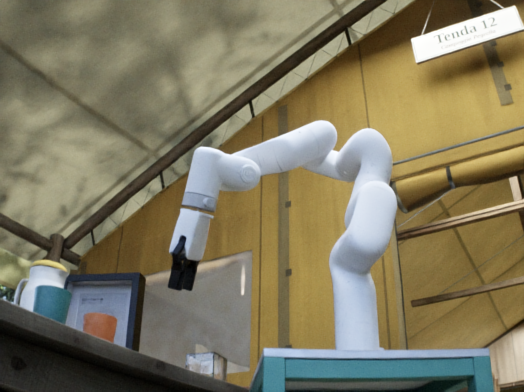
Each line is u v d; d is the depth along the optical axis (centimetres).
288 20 340.0
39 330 79.6
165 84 340.1
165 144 378.6
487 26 274.7
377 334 112.8
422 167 281.3
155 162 383.2
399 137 297.3
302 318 279.4
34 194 366.2
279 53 357.0
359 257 114.7
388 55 326.2
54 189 369.6
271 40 346.9
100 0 279.5
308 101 344.5
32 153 339.9
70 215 393.1
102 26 292.0
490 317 819.0
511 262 700.2
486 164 262.1
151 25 304.3
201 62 338.3
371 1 343.4
